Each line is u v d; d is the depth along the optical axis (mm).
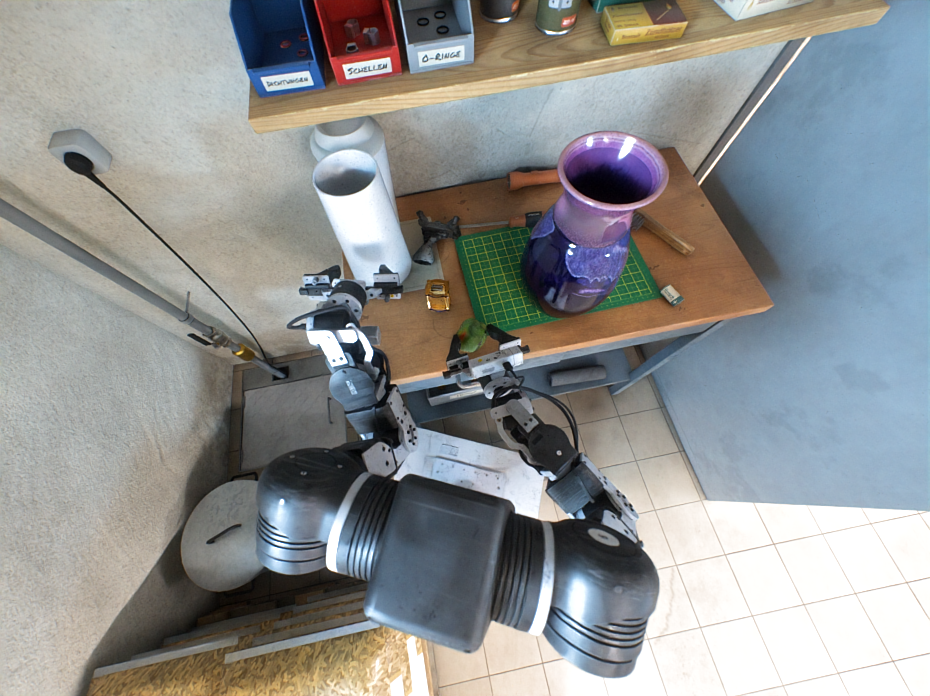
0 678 739
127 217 881
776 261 939
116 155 744
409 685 904
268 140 774
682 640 1246
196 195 861
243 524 1110
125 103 664
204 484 1387
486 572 283
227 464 1542
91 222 875
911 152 656
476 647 268
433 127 819
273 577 1370
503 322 802
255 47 526
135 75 629
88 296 1075
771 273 959
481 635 271
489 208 937
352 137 630
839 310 817
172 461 1259
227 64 639
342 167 638
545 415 1567
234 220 949
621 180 550
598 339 780
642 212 870
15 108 642
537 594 295
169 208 880
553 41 538
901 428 749
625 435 1520
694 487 1431
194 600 1239
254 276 1168
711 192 1098
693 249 832
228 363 1689
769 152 903
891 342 737
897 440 760
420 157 883
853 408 829
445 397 1304
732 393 1171
